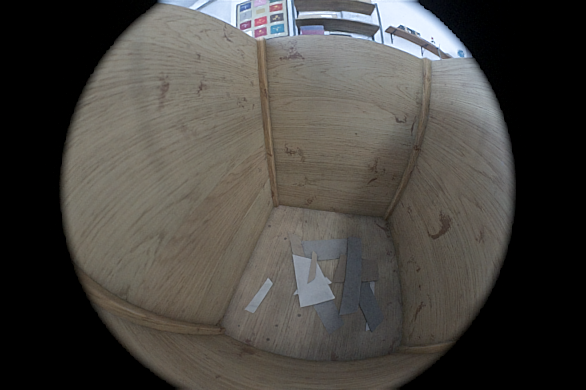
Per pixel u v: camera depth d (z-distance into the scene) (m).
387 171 0.319
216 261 0.199
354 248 0.332
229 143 0.211
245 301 0.238
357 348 0.124
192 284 0.137
